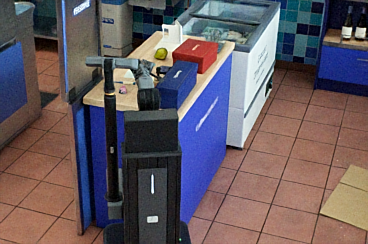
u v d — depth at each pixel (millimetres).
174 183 2658
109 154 2704
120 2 5588
